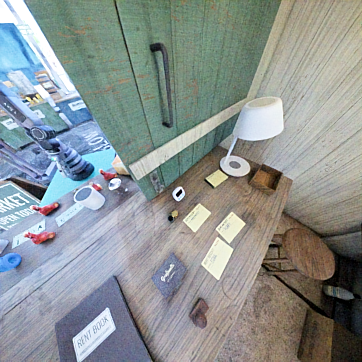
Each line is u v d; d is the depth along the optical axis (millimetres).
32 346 249
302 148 864
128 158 309
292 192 1133
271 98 375
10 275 354
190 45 250
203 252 395
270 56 659
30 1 96
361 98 531
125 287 340
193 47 259
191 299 317
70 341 247
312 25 508
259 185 529
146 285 342
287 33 581
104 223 478
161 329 278
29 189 951
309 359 597
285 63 662
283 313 810
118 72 188
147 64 213
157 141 353
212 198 535
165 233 443
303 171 951
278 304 848
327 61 544
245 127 414
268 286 930
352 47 466
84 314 283
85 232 455
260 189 538
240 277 343
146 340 265
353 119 592
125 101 223
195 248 405
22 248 415
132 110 244
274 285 930
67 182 785
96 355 233
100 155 975
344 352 539
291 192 1141
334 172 796
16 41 2939
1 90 297
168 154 417
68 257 396
